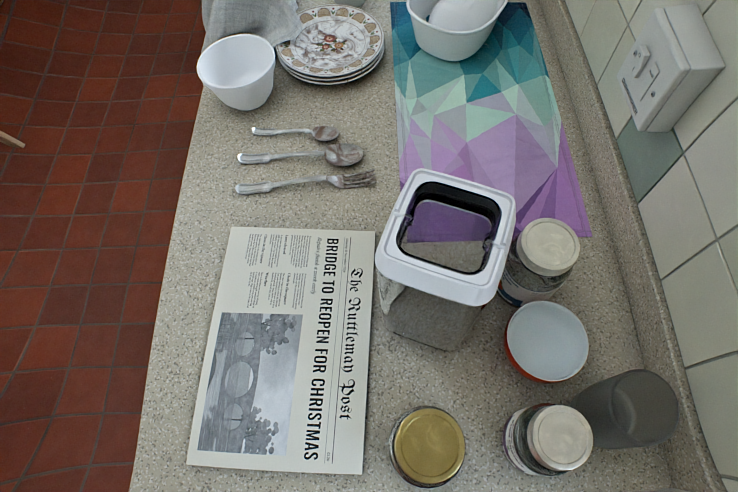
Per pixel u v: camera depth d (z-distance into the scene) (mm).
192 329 511
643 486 446
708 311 401
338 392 475
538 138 640
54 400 1319
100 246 1548
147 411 470
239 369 484
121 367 1367
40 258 1523
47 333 1408
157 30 2046
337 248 549
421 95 671
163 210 1615
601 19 575
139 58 1963
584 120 633
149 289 1482
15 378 1348
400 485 446
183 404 475
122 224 1588
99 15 2074
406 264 325
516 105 666
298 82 680
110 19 2068
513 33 738
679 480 435
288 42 678
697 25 393
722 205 379
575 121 657
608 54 564
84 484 1225
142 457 449
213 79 633
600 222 583
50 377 1348
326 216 579
